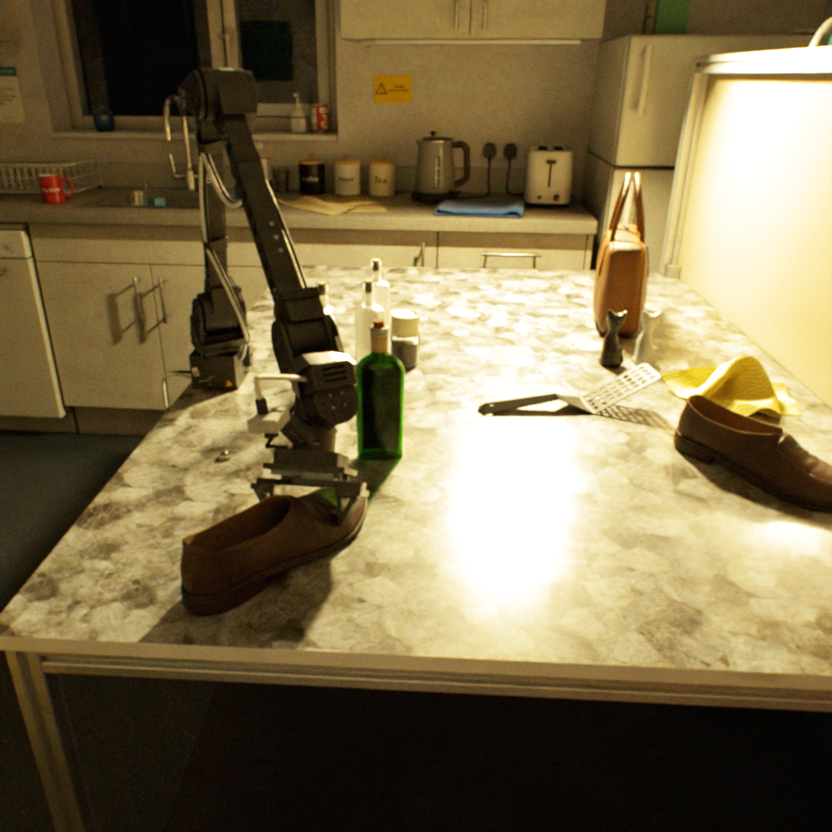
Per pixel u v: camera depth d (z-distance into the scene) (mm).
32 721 840
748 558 903
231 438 1196
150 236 2577
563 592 843
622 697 769
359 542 931
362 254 2535
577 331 1702
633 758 1315
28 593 838
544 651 756
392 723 1385
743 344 1623
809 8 2613
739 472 1078
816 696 761
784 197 1513
